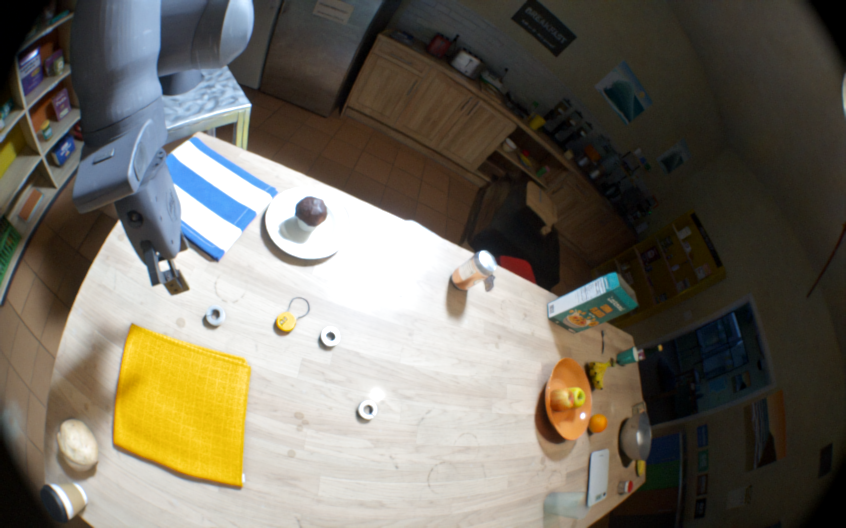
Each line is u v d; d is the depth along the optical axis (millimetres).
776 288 1142
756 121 937
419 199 2229
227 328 372
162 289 318
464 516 405
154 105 109
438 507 396
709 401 4410
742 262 1669
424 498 396
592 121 2424
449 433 501
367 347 506
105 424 141
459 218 2403
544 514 485
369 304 554
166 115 399
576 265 3445
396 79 1901
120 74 60
